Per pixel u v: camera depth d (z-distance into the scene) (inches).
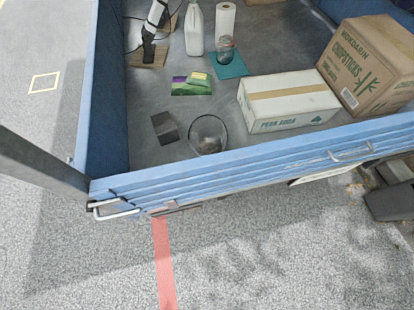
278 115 30.42
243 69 43.40
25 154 11.40
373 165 38.95
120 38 46.68
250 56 45.88
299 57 45.30
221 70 43.39
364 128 19.77
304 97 32.20
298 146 18.99
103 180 17.54
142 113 37.77
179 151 33.31
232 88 40.67
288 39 48.96
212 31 51.50
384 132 21.38
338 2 49.86
